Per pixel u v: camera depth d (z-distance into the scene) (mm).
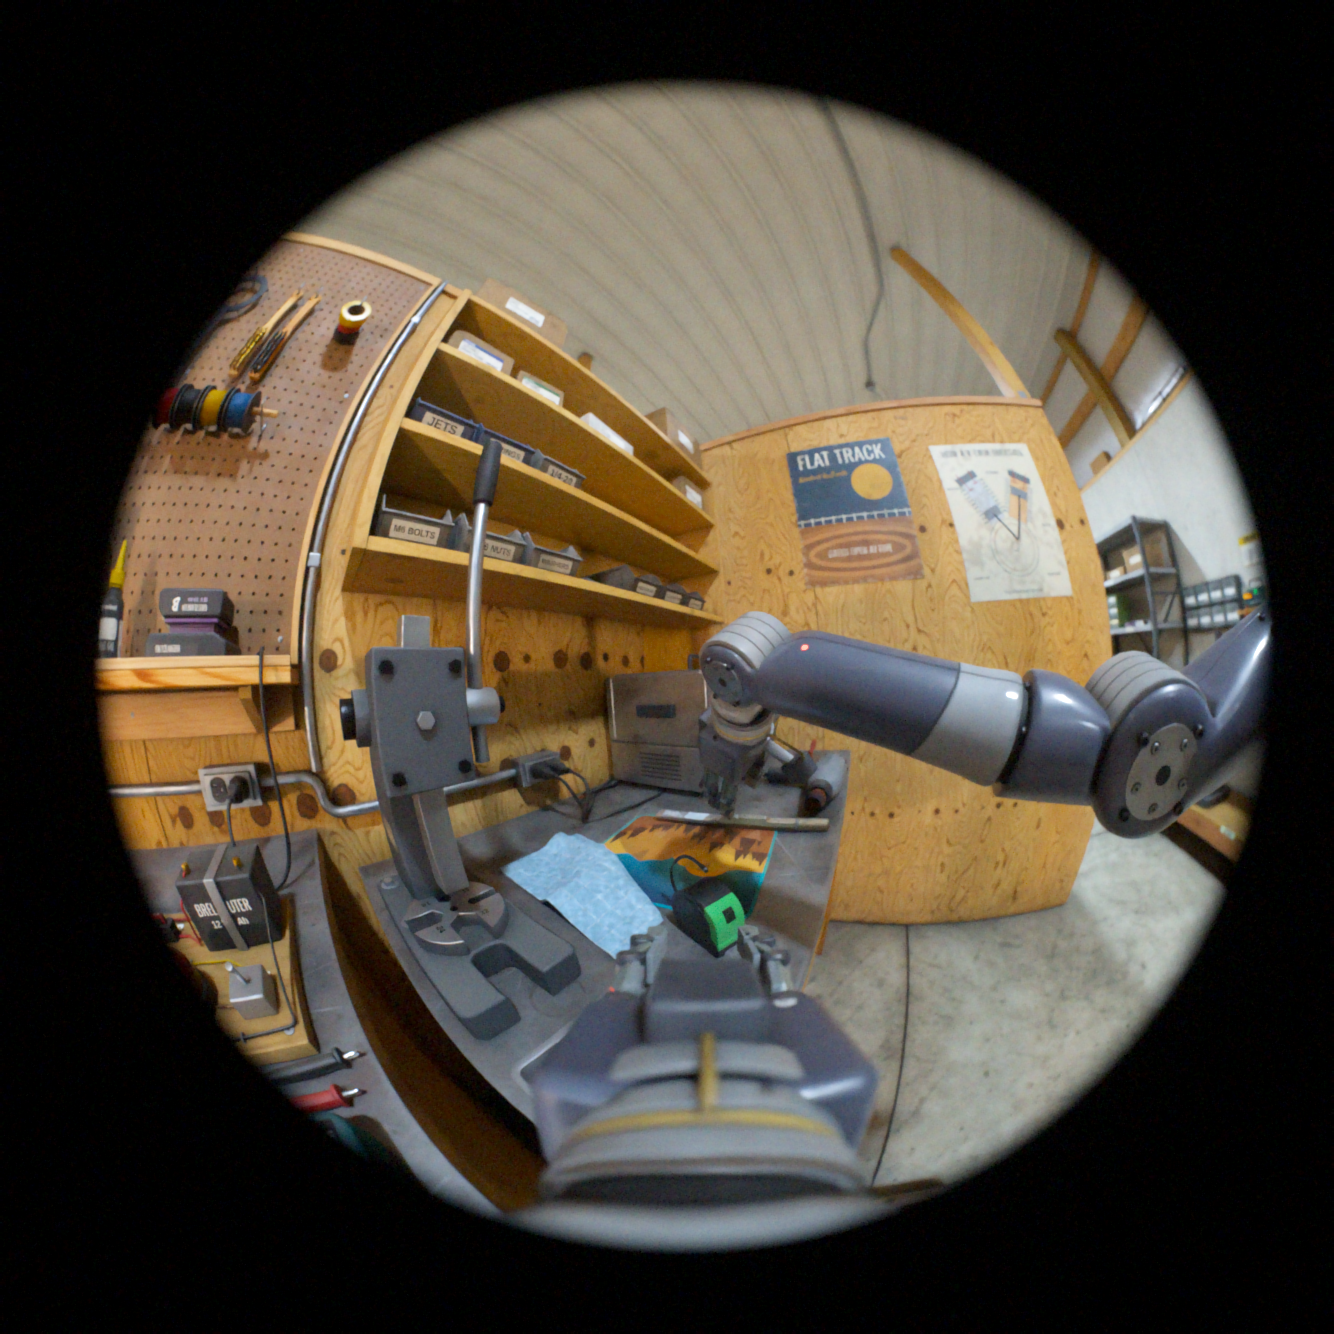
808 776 291
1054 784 91
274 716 212
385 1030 111
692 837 515
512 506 538
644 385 2266
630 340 1722
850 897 1007
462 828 486
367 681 174
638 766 772
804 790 681
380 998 183
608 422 741
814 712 209
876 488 961
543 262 858
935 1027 365
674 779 722
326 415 214
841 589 1053
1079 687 94
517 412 464
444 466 363
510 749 611
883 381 1959
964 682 142
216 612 101
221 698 131
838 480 1029
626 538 775
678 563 1003
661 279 1163
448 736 211
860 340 1551
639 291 1255
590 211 542
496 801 563
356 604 352
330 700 309
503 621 618
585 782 590
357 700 170
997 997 337
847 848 1031
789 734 1154
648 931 170
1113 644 1156
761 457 1172
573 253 845
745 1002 52
